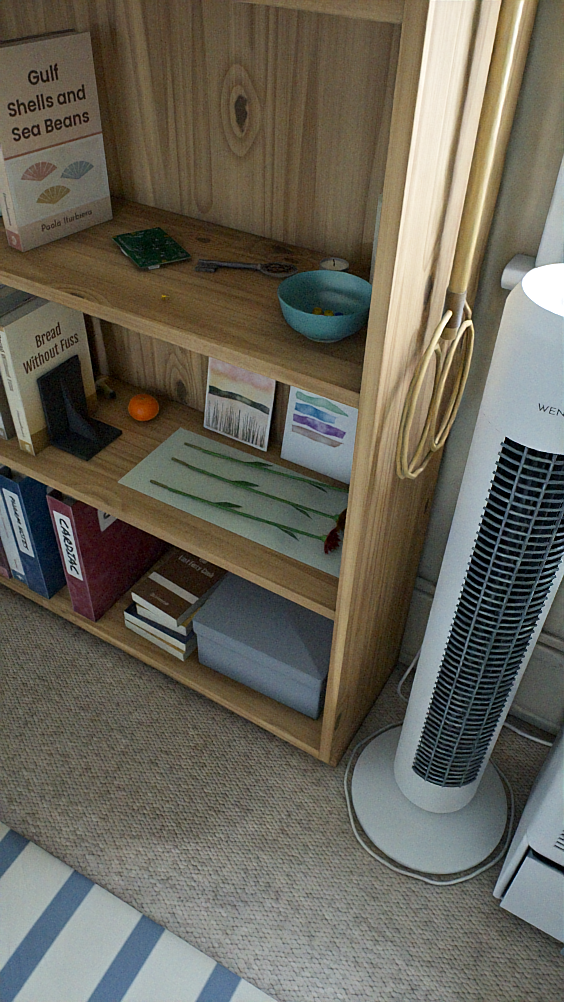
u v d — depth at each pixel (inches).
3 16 42.89
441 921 44.90
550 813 36.69
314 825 48.98
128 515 45.14
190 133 40.91
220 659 52.11
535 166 34.13
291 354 33.01
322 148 37.50
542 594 33.37
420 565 52.49
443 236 30.05
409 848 47.26
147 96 40.98
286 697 50.77
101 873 46.43
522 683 53.11
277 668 48.91
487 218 34.66
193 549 43.60
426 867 46.68
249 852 47.60
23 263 38.93
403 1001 41.81
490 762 52.07
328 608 40.19
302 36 34.91
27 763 51.65
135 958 42.67
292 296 34.68
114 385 55.26
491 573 34.72
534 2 29.29
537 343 25.84
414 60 22.42
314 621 50.75
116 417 52.34
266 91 37.32
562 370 25.81
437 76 23.72
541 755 53.10
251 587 52.85
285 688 50.17
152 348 52.13
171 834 48.31
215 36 37.08
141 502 45.96
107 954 42.78
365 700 52.29
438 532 49.86
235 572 42.73
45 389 47.15
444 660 38.20
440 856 46.96
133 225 42.88
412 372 33.20
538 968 43.19
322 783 51.13
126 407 53.25
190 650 54.15
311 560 42.70
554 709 52.93
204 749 52.77
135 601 54.34
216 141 40.36
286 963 43.04
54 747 52.58
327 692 44.42
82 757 52.08
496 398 28.53
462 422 43.98
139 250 39.88
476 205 28.50
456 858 46.97
